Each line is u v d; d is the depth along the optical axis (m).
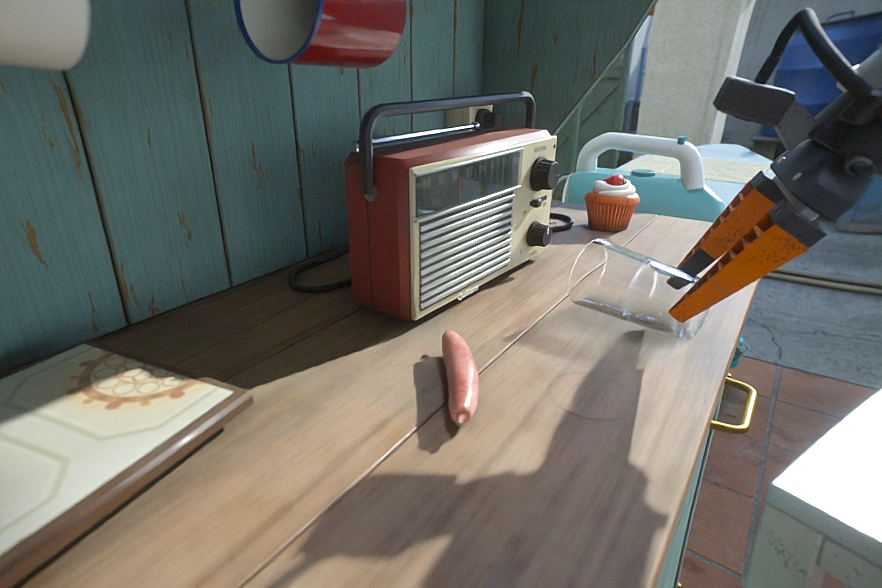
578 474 0.324
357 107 0.689
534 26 0.844
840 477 0.377
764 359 2.169
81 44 0.231
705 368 0.434
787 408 1.867
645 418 0.374
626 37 0.775
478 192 0.520
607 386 0.411
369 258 0.495
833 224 3.910
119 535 0.285
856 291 2.777
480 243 0.545
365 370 0.432
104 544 0.280
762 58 5.445
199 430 0.329
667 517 0.293
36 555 0.253
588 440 0.352
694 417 0.375
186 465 0.333
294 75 0.598
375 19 0.354
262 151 0.585
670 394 0.401
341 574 0.262
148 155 0.485
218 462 0.335
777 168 0.432
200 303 0.555
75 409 0.343
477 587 0.255
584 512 0.297
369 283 0.506
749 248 0.383
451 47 0.828
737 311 0.532
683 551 0.955
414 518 0.293
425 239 0.471
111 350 0.415
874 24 4.684
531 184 0.597
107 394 0.358
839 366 2.125
